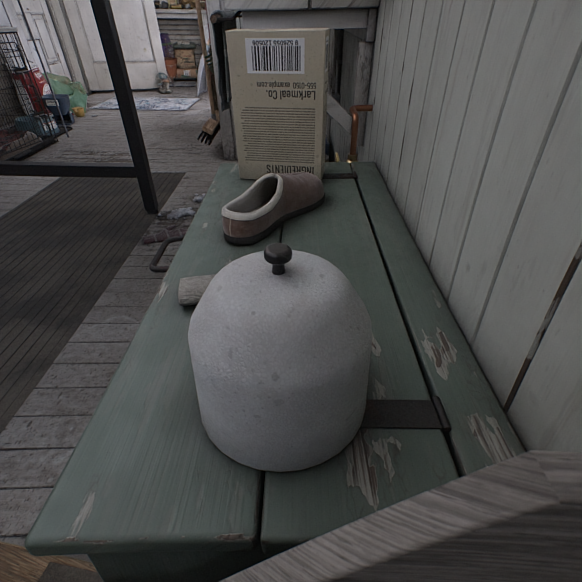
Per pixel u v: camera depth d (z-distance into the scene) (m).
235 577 0.253
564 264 0.308
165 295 0.551
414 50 0.701
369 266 0.607
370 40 1.053
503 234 0.394
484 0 0.450
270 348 0.278
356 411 0.340
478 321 0.448
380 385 0.413
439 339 0.470
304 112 0.823
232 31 0.769
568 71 0.311
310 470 0.338
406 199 0.740
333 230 0.709
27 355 1.115
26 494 0.803
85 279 1.423
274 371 0.279
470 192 0.468
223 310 0.293
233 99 0.836
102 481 0.335
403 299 0.536
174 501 0.320
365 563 0.199
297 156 0.876
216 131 2.718
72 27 4.165
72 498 0.325
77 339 1.168
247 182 0.916
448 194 0.535
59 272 1.466
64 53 4.290
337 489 0.325
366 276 0.584
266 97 0.821
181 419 0.382
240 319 0.284
